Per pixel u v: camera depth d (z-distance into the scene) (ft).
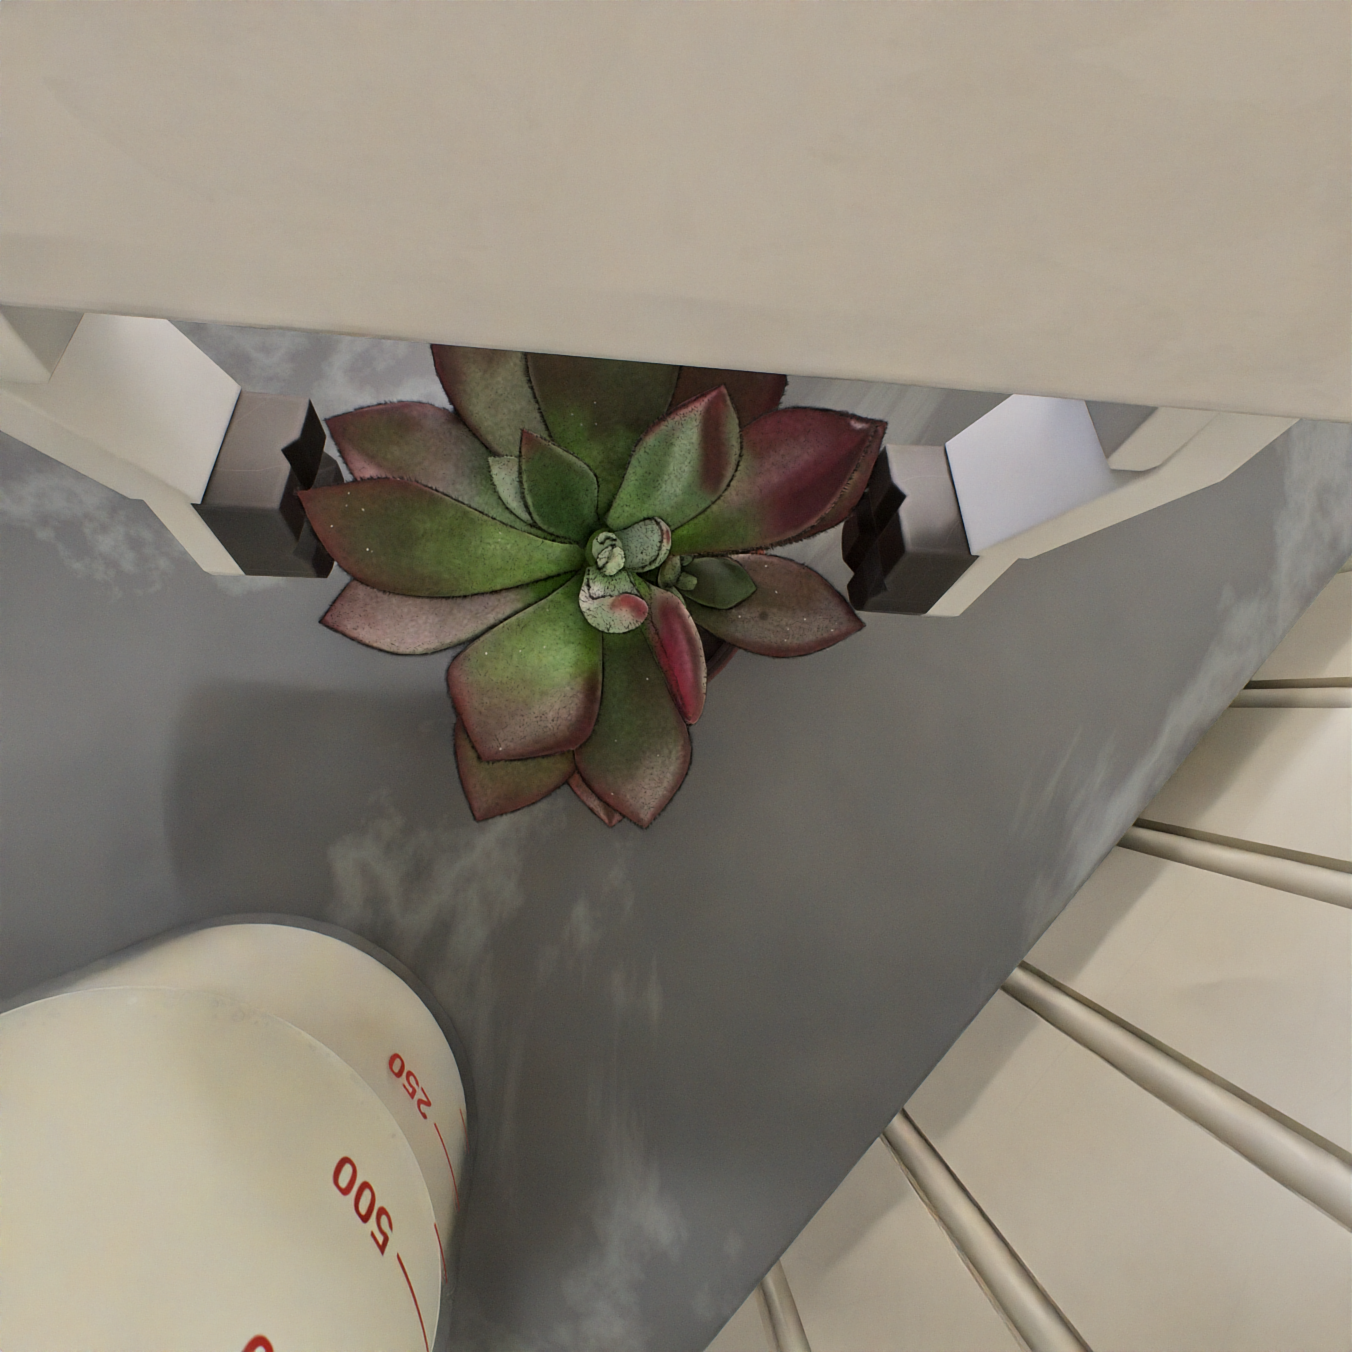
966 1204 0.545
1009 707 0.558
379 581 0.278
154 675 0.509
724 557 0.346
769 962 0.538
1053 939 0.662
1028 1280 0.474
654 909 0.532
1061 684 0.561
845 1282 0.578
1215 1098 0.457
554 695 0.277
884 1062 0.543
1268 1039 0.456
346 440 0.307
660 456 0.269
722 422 0.252
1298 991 0.462
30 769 0.501
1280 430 0.208
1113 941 0.607
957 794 0.553
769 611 0.344
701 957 0.534
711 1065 0.533
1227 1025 0.483
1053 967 0.638
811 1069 0.538
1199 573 0.573
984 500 0.275
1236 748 0.651
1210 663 0.572
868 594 0.308
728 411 0.246
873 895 0.545
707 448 0.263
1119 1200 0.458
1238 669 0.573
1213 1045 0.481
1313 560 0.581
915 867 0.549
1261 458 0.580
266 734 0.514
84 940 0.501
